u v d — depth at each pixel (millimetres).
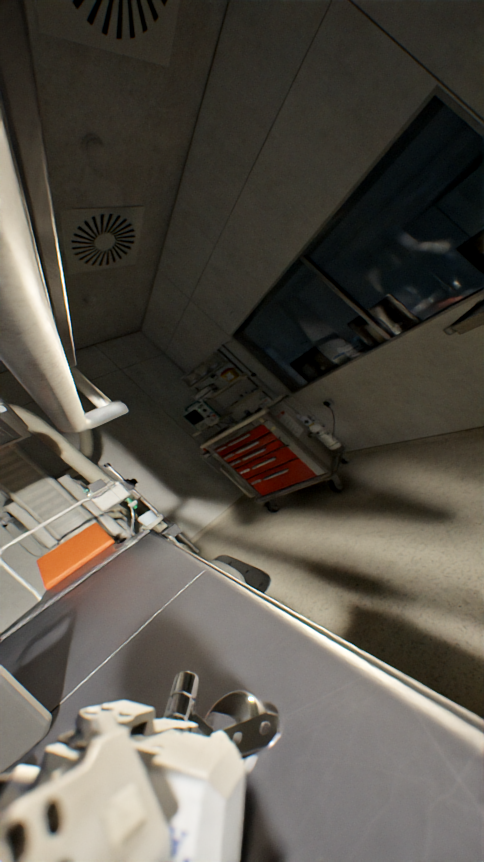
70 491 1709
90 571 815
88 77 1289
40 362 265
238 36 1363
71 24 1117
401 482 1853
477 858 98
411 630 964
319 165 1490
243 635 256
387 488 1879
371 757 136
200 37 1376
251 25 1312
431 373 1823
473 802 109
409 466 1986
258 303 2319
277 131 1508
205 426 2669
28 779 102
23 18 152
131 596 481
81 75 1270
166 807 88
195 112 1680
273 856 124
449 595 1002
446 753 125
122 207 1985
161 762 96
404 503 1630
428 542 1273
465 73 1046
